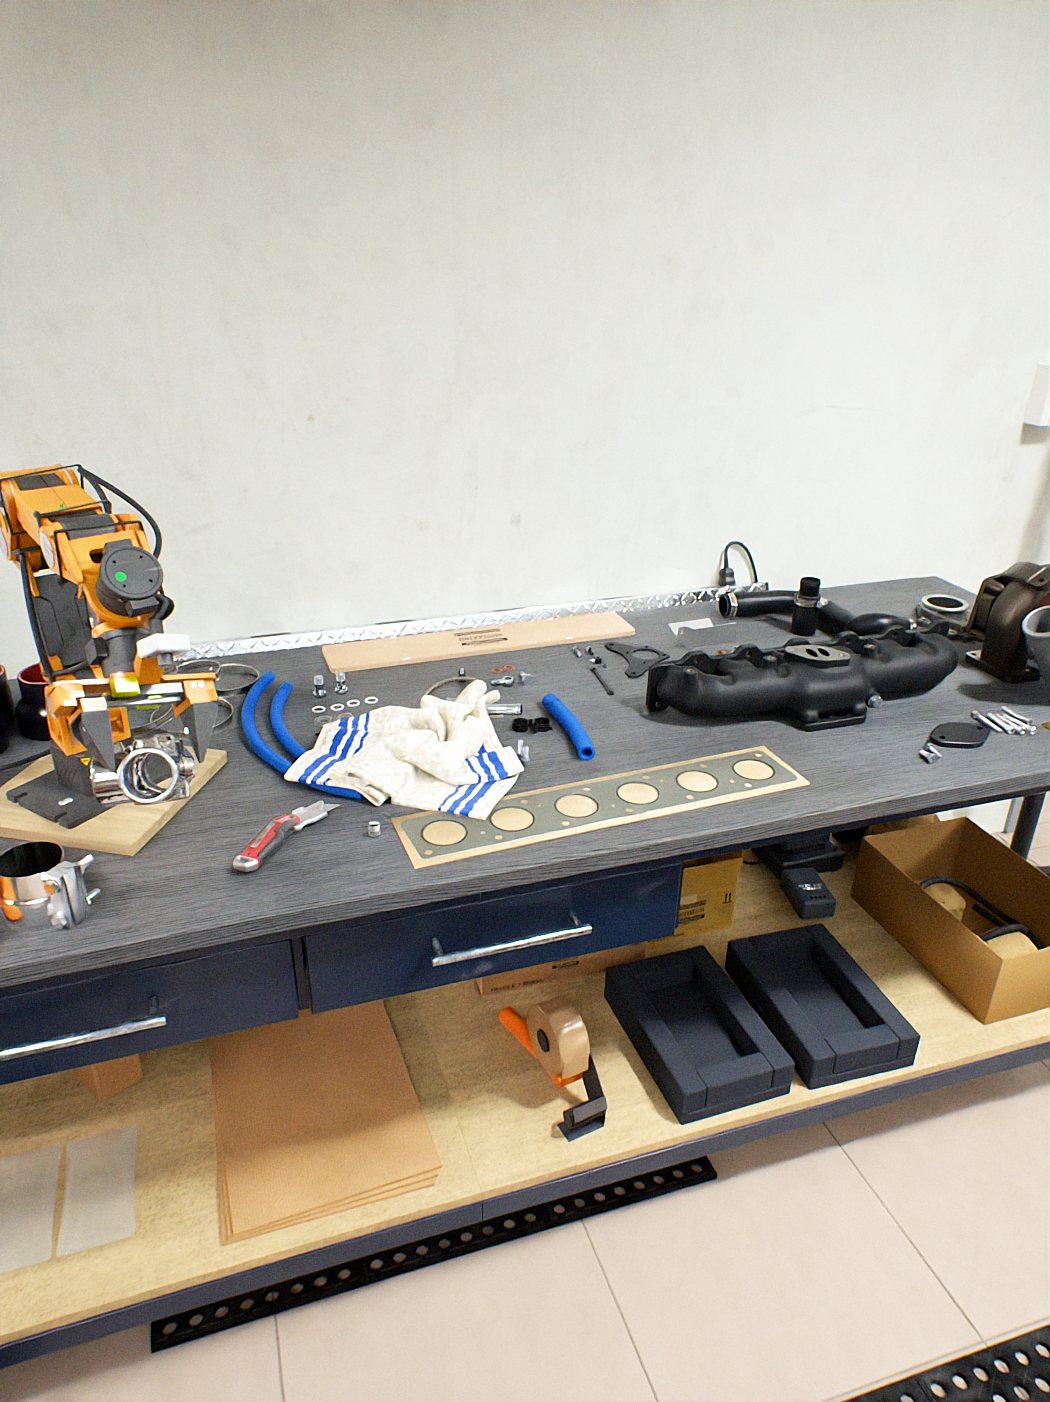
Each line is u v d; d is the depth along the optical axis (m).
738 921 2.009
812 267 1.820
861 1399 1.390
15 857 1.082
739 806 1.294
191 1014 1.150
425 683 1.617
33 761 1.376
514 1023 1.697
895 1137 1.790
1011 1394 1.402
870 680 1.518
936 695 1.601
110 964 1.045
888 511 2.109
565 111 1.578
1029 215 1.915
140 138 1.419
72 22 1.344
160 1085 1.620
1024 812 2.335
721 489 1.958
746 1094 1.580
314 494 1.709
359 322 1.613
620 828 1.244
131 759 0.942
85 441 1.562
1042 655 1.509
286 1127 1.527
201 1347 1.452
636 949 1.867
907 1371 1.437
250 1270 1.364
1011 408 2.095
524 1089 1.619
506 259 1.644
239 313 1.553
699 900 1.929
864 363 1.939
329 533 1.746
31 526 1.064
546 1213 1.632
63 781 1.263
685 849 1.236
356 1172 1.458
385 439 1.707
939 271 1.905
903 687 1.561
